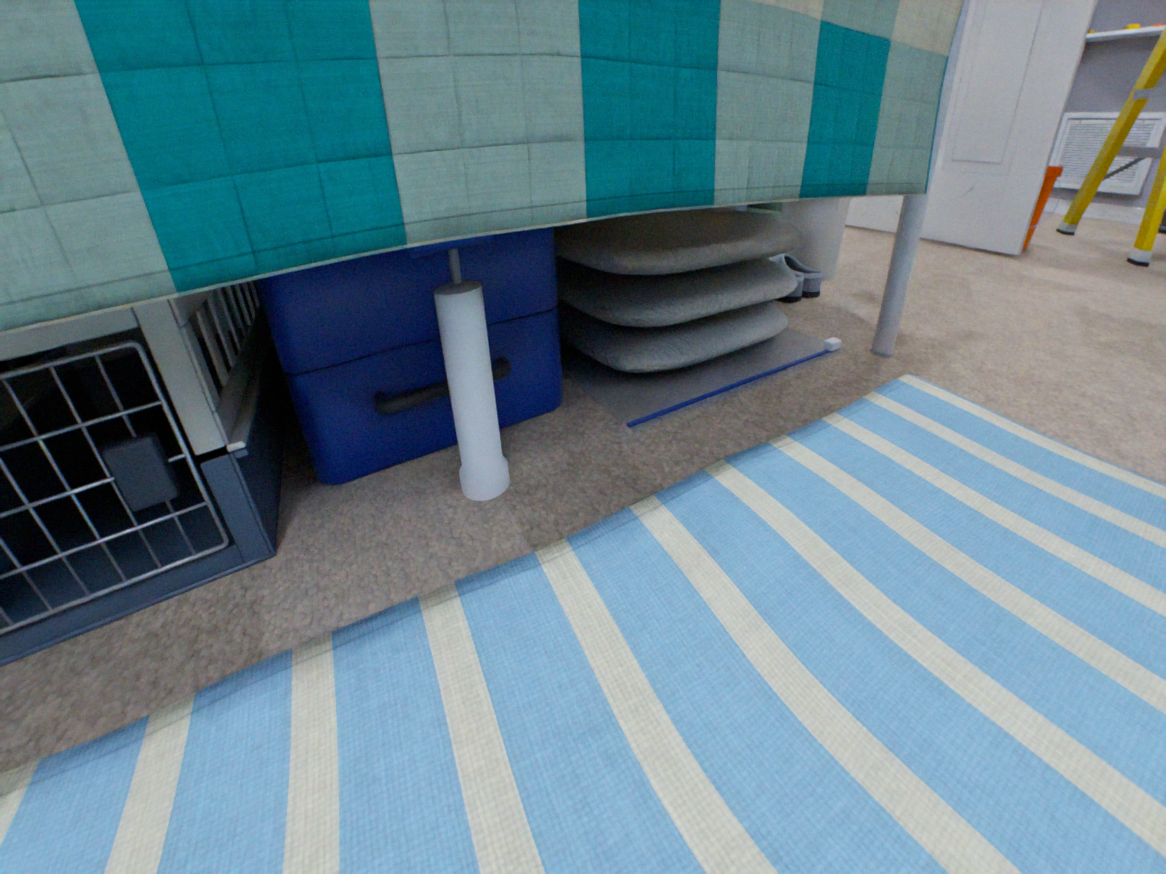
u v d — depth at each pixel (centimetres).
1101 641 29.8
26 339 27.1
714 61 36.8
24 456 46.6
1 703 29.7
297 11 22.8
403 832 23.7
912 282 119.4
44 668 32.3
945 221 166.2
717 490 47.6
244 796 25.0
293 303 42.7
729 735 27.5
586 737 28.0
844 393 65.6
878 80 48.2
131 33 19.4
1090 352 76.7
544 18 28.8
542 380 61.2
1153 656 28.3
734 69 37.9
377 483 52.3
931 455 50.7
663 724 28.4
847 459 50.9
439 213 30.8
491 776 26.2
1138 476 45.1
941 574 36.4
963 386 66.4
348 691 30.7
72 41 18.4
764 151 43.1
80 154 20.1
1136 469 47.1
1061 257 153.0
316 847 23.0
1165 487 43.3
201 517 47.2
